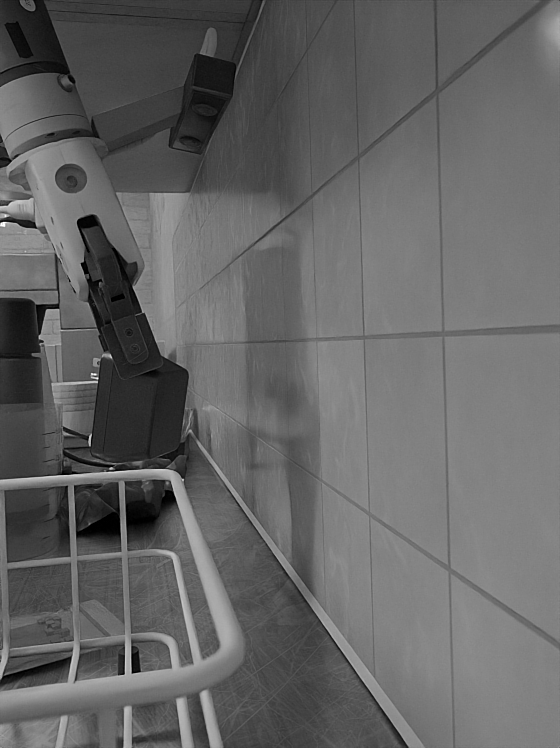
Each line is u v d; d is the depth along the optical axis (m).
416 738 0.335
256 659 0.438
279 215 0.582
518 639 0.241
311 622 0.493
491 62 0.242
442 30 0.277
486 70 0.245
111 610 0.529
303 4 0.479
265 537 0.699
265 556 0.649
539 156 0.216
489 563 0.258
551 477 0.217
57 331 3.663
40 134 0.478
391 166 0.335
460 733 0.288
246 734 0.355
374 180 0.359
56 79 0.486
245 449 0.815
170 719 0.371
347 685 0.401
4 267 1.584
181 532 0.743
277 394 0.622
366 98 0.365
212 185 1.009
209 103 0.498
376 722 0.361
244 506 0.831
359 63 0.373
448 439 0.288
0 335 0.790
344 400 0.426
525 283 0.227
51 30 0.496
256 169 0.673
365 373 0.386
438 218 0.288
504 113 0.235
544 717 0.227
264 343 0.672
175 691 0.158
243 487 0.843
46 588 0.583
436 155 0.287
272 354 0.636
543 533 0.223
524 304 0.228
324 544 0.487
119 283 0.455
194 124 0.538
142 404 0.493
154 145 1.057
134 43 0.700
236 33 0.686
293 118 0.521
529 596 0.233
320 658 0.436
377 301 0.362
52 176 0.464
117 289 0.457
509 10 0.229
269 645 0.458
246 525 0.762
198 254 1.246
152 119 0.518
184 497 0.346
